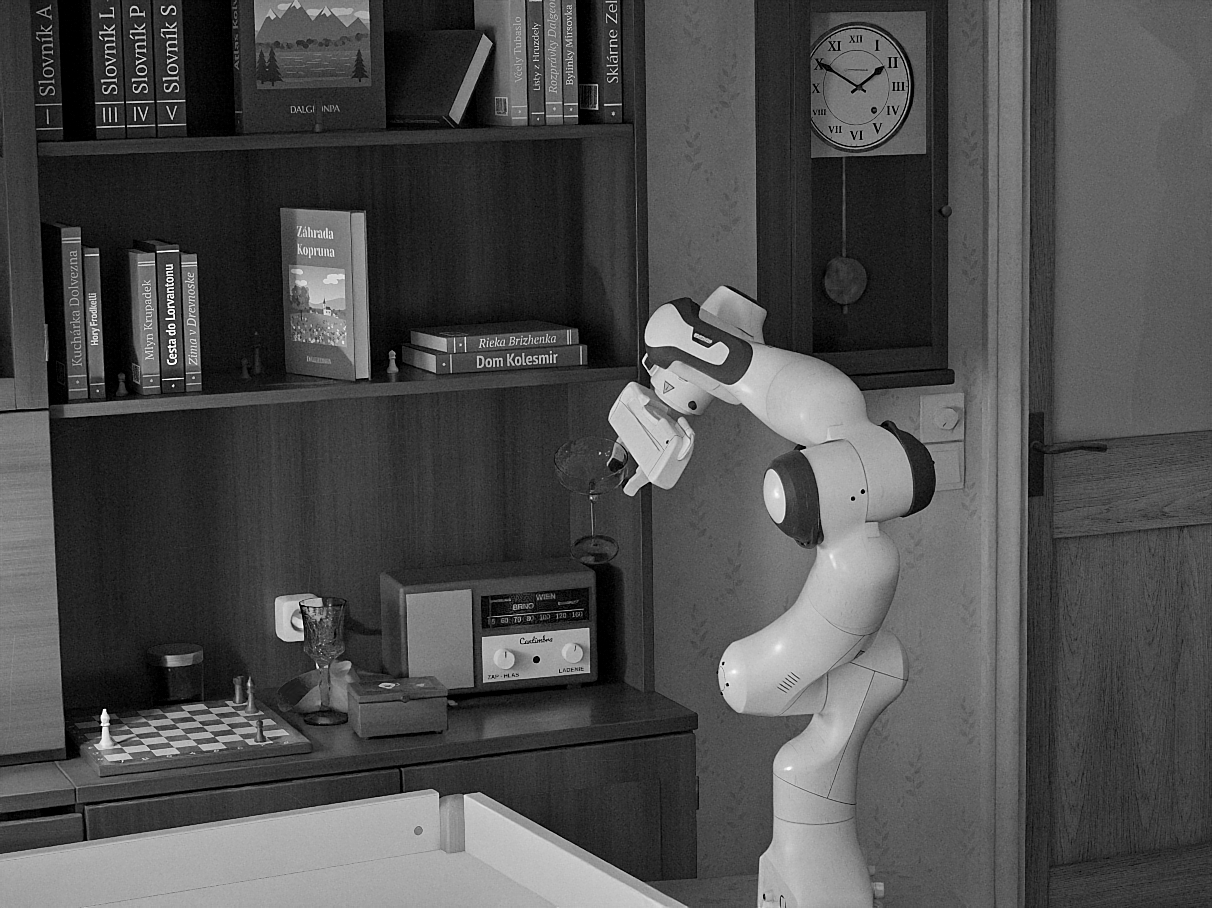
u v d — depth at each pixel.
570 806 3.977
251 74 3.926
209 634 4.204
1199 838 5.122
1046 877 4.984
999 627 4.747
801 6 4.302
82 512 4.102
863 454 3.379
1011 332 4.674
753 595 4.569
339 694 4.036
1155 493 4.963
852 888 3.561
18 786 3.706
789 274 4.379
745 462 4.530
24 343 3.725
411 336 4.168
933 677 4.725
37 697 3.797
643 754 4.014
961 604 4.727
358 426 4.251
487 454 4.340
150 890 2.784
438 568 4.217
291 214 4.039
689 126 4.410
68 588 4.109
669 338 3.664
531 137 3.993
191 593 4.184
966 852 4.799
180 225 4.101
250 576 4.217
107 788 3.717
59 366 3.872
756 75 4.436
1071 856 5.016
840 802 3.606
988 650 4.737
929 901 3.720
